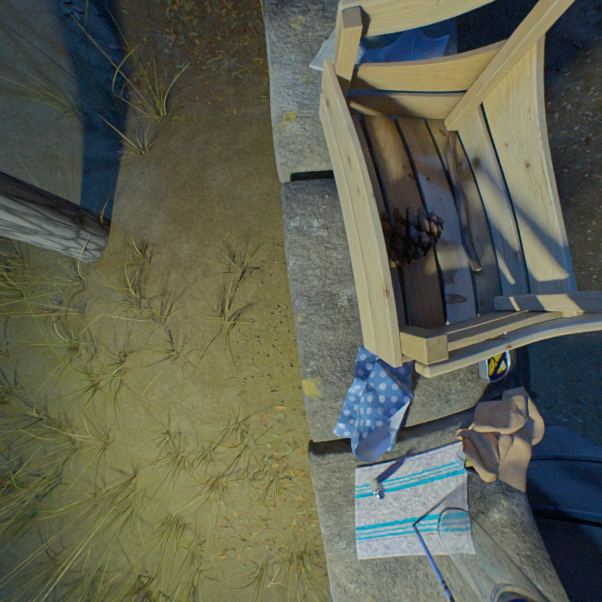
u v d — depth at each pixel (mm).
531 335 183
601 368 1068
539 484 664
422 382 370
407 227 309
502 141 287
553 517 607
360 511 357
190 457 981
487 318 320
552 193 241
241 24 1161
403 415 350
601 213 1101
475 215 369
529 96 251
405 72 270
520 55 254
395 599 354
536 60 247
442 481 358
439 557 356
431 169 373
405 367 358
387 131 376
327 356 373
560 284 246
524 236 288
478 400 368
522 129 260
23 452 997
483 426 316
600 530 579
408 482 359
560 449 785
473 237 368
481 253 367
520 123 261
